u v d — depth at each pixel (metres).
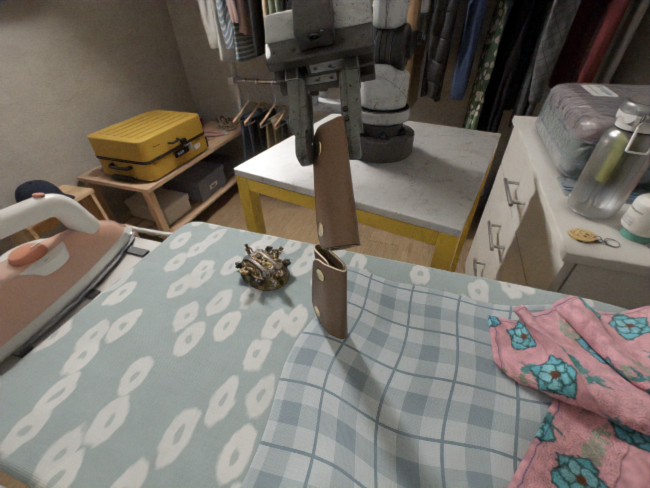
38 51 1.485
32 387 0.334
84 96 1.711
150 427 0.300
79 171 1.760
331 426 0.296
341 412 0.306
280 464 0.273
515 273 0.858
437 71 1.354
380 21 0.574
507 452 0.275
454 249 0.522
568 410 0.298
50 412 0.314
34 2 1.438
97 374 0.344
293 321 0.393
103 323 0.398
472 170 0.656
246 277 0.446
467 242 1.904
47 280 0.412
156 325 0.394
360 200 0.572
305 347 0.363
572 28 1.393
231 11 1.481
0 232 0.377
